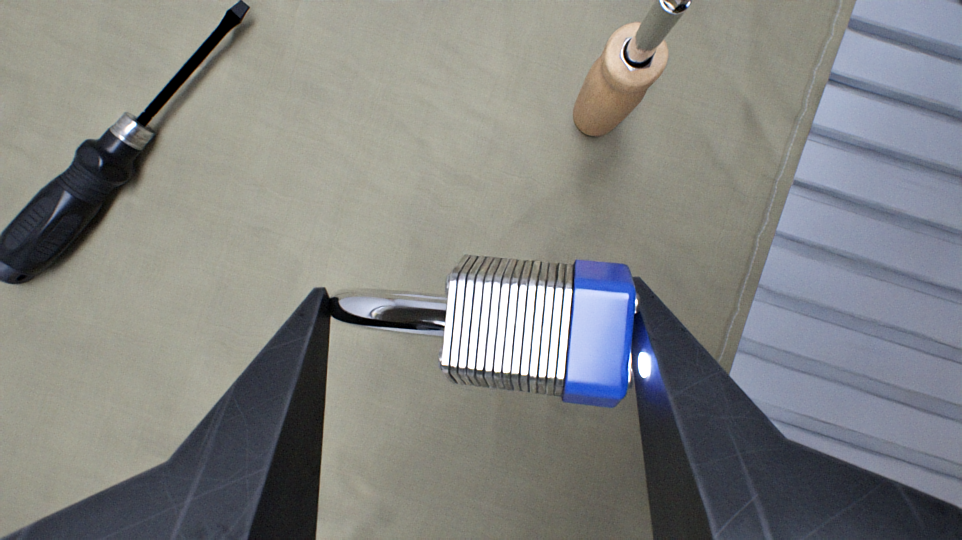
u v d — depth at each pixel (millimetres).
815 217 345
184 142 344
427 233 345
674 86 344
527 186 344
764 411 359
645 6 343
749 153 344
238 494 87
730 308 345
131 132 322
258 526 86
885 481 86
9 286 345
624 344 102
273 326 346
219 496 87
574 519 347
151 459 347
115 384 346
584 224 345
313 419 113
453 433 346
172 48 344
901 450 359
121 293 345
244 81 344
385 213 345
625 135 344
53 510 347
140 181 345
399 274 345
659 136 344
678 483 95
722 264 345
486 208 344
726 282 345
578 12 343
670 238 345
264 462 91
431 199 344
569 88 344
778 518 82
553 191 344
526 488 347
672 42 343
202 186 345
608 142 344
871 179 345
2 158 344
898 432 347
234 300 345
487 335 107
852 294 346
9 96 344
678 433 94
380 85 344
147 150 344
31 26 343
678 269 345
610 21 343
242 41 343
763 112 344
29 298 345
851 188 345
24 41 343
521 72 344
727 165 344
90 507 86
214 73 344
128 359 346
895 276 358
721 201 344
